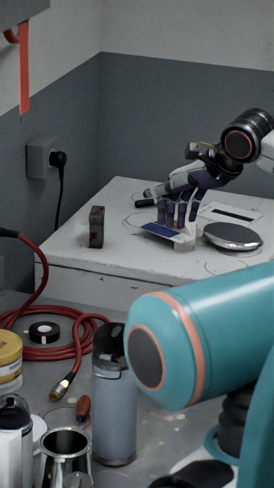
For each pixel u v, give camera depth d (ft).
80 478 6.043
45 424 7.095
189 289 4.207
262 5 9.753
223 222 9.396
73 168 10.230
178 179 6.268
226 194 10.189
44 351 8.074
